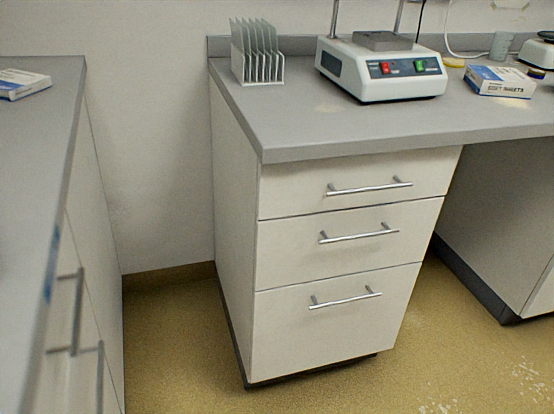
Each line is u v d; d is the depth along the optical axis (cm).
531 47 136.1
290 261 99.7
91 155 116.8
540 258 142.9
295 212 91.5
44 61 107.0
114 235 148.6
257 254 95.1
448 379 142.7
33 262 47.8
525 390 141.2
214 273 173.0
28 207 56.2
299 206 90.9
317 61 114.2
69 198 77.4
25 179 61.8
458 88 113.6
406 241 108.6
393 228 104.3
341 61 102.3
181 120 132.4
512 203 151.1
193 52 122.2
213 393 133.1
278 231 93.1
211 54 122.2
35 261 48.0
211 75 121.7
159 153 136.4
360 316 121.2
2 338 39.4
